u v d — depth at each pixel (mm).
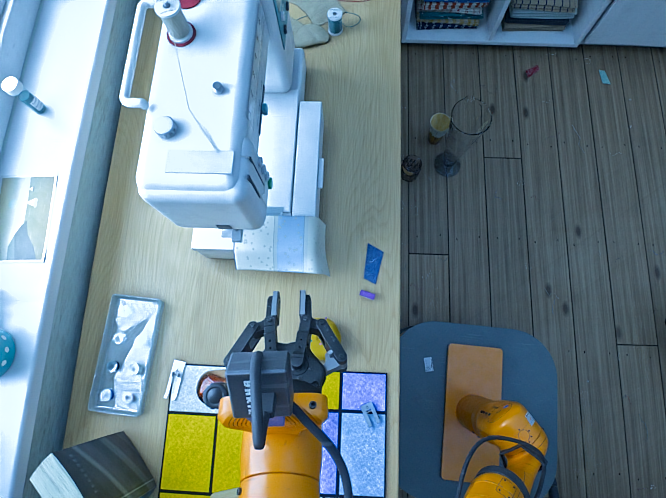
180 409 690
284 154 711
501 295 1461
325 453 669
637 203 1526
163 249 759
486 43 1635
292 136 718
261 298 734
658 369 1389
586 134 1597
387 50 845
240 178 476
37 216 662
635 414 1358
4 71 688
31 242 652
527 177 1561
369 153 792
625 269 1471
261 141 718
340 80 831
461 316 1449
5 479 571
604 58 1673
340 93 824
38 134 697
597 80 1650
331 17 815
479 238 1512
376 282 735
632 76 1651
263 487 322
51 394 693
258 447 237
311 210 687
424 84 1664
